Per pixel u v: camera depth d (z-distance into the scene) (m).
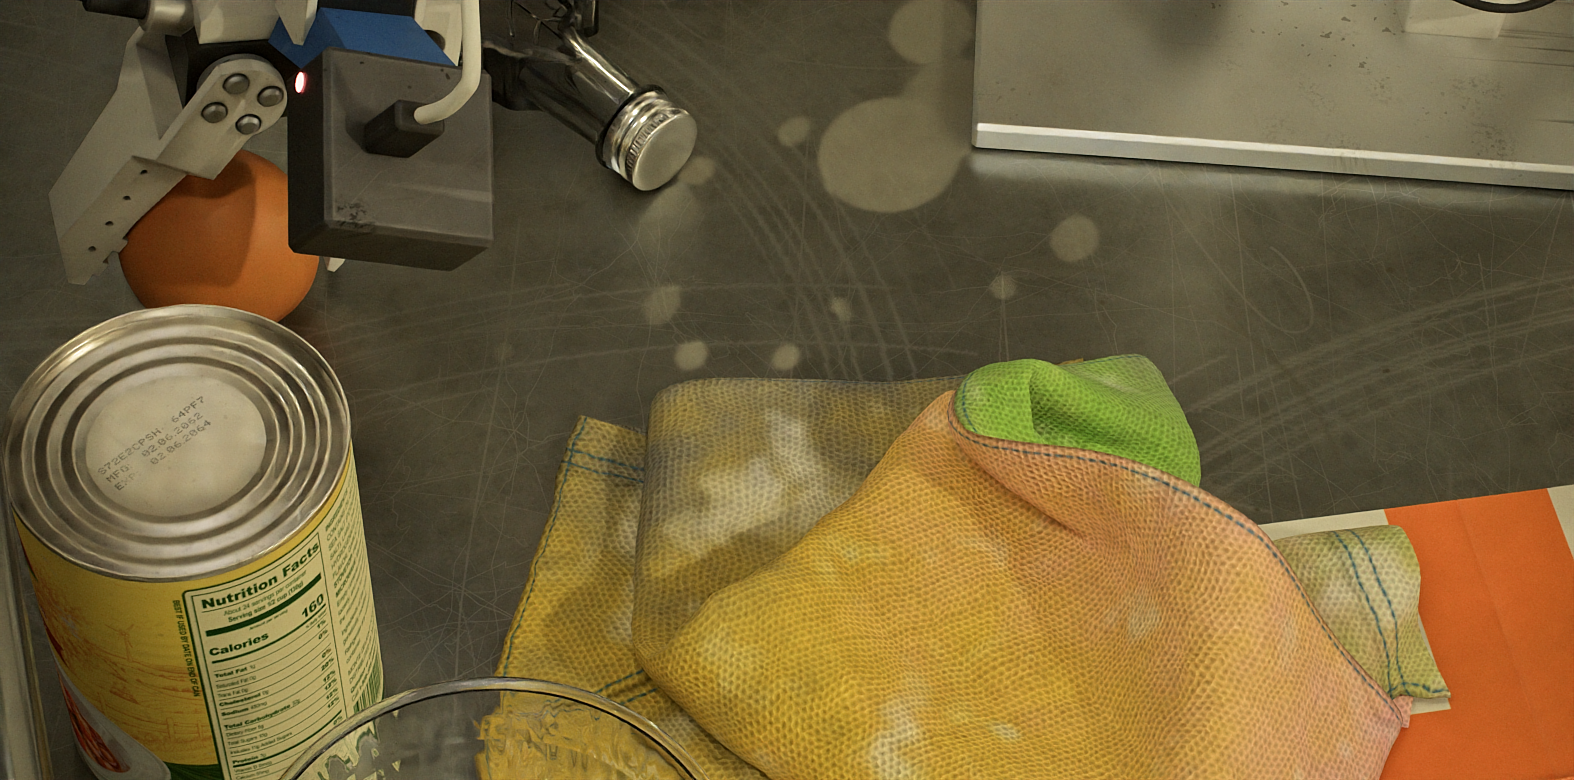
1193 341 0.833
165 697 0.685
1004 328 0.834
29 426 0.677
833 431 0.800
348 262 0.841
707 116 0.879
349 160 0.695
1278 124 0.871
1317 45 0.891
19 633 0.498
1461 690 0.764
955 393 0.771
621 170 0.849
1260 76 0.882
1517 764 0.751
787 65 0.892
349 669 0.713
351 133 0.697
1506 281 0.850
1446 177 0.869
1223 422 0.816
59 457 0.672
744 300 0.837
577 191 0.859
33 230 0.845
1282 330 0.836
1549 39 0.896
